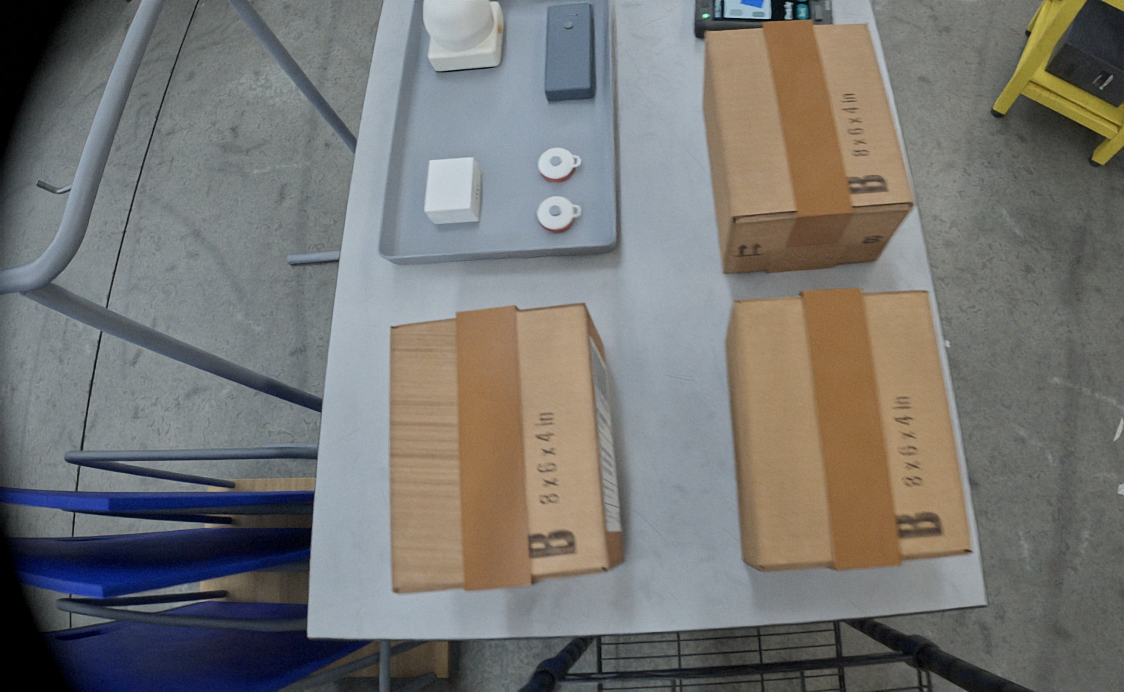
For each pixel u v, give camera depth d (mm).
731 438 566
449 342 475
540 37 702
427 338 476
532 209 634
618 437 567
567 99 671
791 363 468
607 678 642
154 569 546
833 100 539
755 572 531
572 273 616
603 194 638
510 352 470
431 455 449
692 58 695
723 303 606
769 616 520
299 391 817
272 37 761
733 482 554
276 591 1138
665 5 720
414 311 606
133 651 722
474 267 619
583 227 627
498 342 473
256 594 1135
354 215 639
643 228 631
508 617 521
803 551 427
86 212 420
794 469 444
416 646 1029
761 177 516
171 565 581
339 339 598
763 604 523
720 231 595
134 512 753
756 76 547
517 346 472
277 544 827
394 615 521
